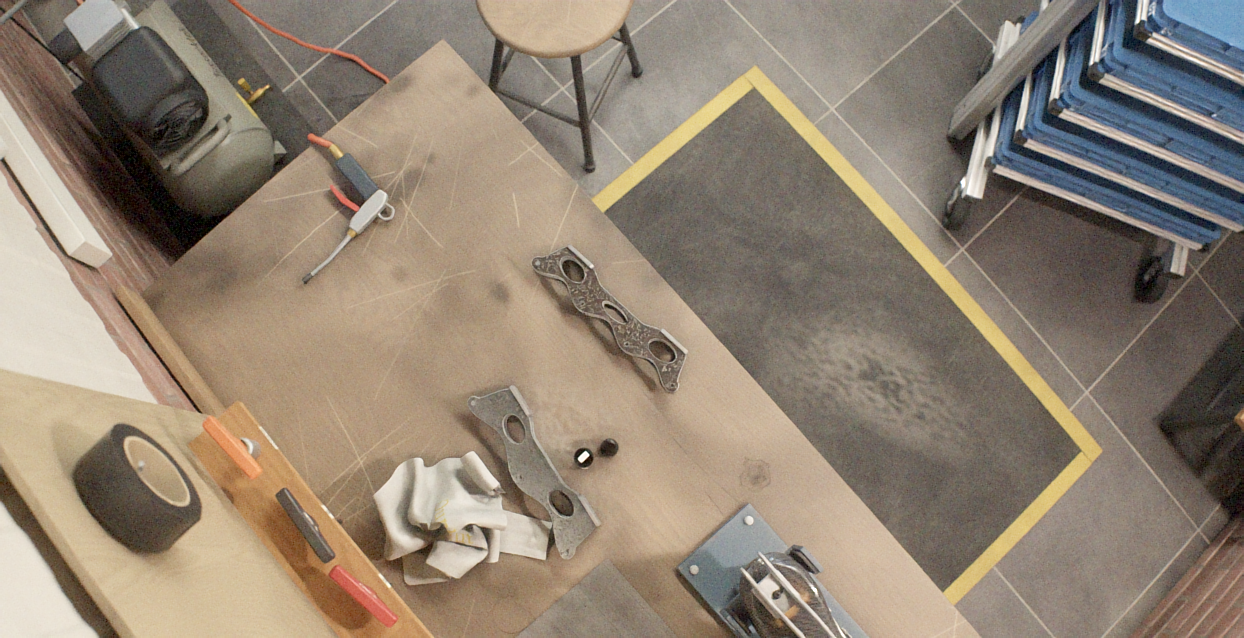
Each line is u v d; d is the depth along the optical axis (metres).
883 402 2.464
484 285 1.587
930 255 2.523
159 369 1.469
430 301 1.582
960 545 2.410
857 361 2.479
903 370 2.476
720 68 2.601
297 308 1.579
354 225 1.578
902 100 2.594
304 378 1.561
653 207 2.534
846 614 1.502
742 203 2.538
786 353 2.480
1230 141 1.895
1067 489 2.433
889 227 2.533
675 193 2.540
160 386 1.404
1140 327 2.506
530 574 1.519
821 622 1.235
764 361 2.477
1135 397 2.477
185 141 1.847
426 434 1.550
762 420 1.559
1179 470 2.448
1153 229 2.243
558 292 1.587
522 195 1.610
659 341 1.576
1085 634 2.381
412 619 1.172
